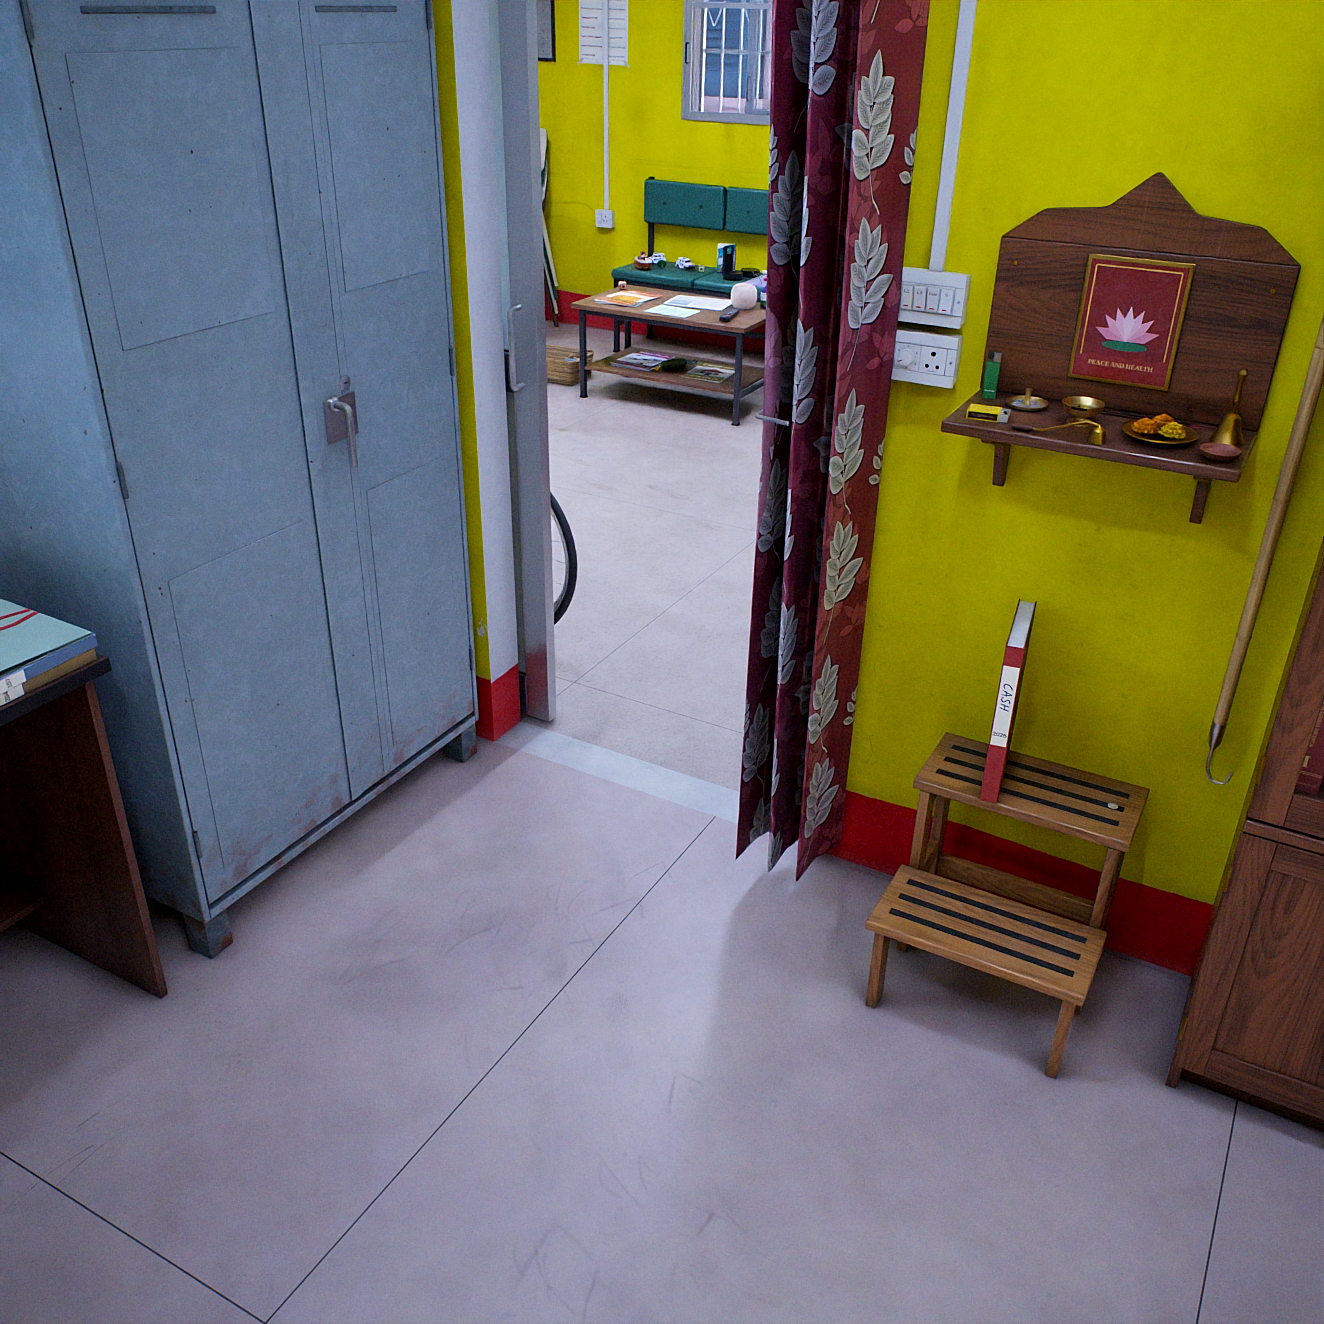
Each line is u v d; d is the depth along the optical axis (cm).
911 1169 205.5
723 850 281.1
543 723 328.5
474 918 259.2
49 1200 197.7
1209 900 238.2
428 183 245.0
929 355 216.4
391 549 263.0
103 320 188.6
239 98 200.1
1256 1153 209.5
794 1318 182.1
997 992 242.4
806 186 195.8
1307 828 187.2
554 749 317.3
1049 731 240.0
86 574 211.4
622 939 254.2
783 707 243.4
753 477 497.8
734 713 334.6
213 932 245.5
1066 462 216.6
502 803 296.0
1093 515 218.1
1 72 170.8
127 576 205.7
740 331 533.0
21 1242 191.1
